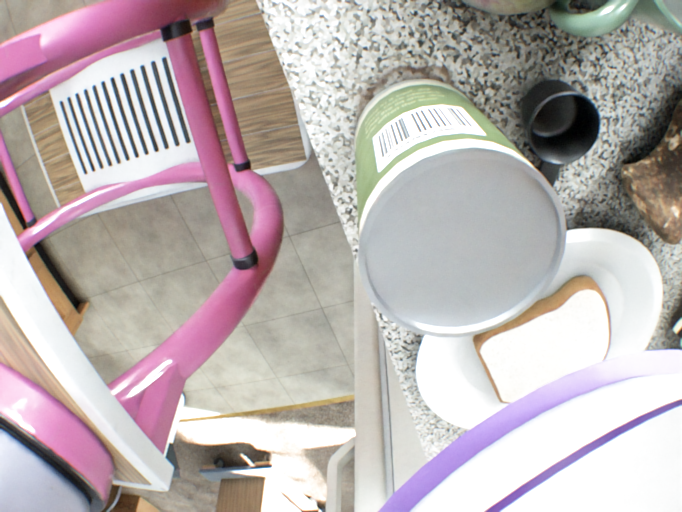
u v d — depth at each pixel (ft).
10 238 0.632
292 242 4.455
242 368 5.622
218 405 6.165
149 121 2.815
